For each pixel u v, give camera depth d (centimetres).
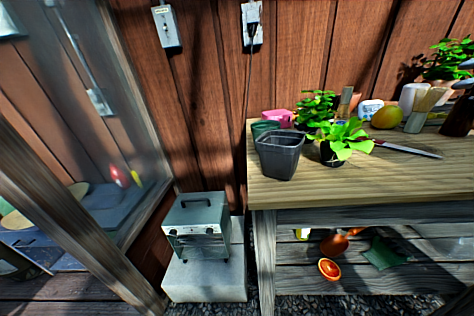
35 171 34.3
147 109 74.5
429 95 37.3
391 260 58.4
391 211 26.1
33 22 61.5
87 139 87.1
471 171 26.1
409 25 57.9
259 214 27.4
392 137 40.4
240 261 74.5
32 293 89.9
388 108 42.8
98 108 73.2
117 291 56.8
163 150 85.5
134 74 67.5
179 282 69.4
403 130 42.7
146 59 66.5
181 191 103.2
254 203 25.4
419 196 23.4
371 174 28.2
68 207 39.9
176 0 56.7
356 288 52.7
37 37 63.9
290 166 26.6
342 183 26.9
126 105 76.7
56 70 69.9
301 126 41.1
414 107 39.2
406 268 56.1
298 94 71.4
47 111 79.7
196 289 69.4
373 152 34.9
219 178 97.7
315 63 65.1
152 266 73.3
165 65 67.4
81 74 71.3
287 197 25.4
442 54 54.7
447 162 28.9
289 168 26.9
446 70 53.5
